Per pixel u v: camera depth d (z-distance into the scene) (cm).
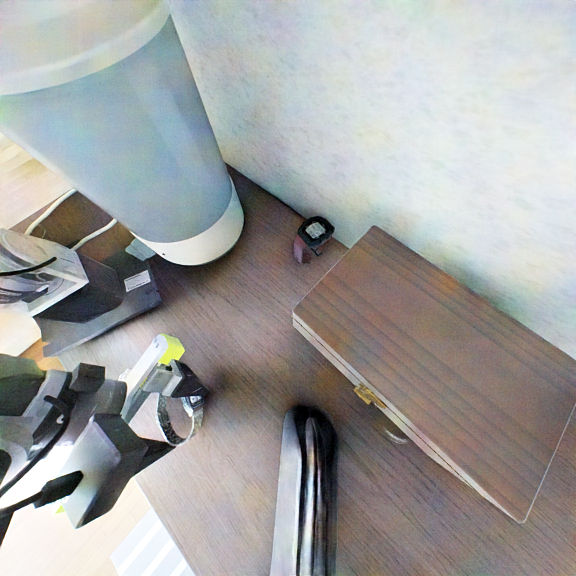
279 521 17.0
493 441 16.0
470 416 16.6
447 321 19.4
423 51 14.1
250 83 26.1
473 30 12.2
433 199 20.9
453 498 22.7
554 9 10.2
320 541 13.3
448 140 16.7
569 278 17.8
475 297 20.1
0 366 13.4
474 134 15.4
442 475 23.5
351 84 18.5
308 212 38.4
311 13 16.8
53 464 94.5
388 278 21.2
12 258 19.4
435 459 21.9
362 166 23.7
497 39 11.8
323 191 31.3
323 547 13.3
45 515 88.1
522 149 14.3
